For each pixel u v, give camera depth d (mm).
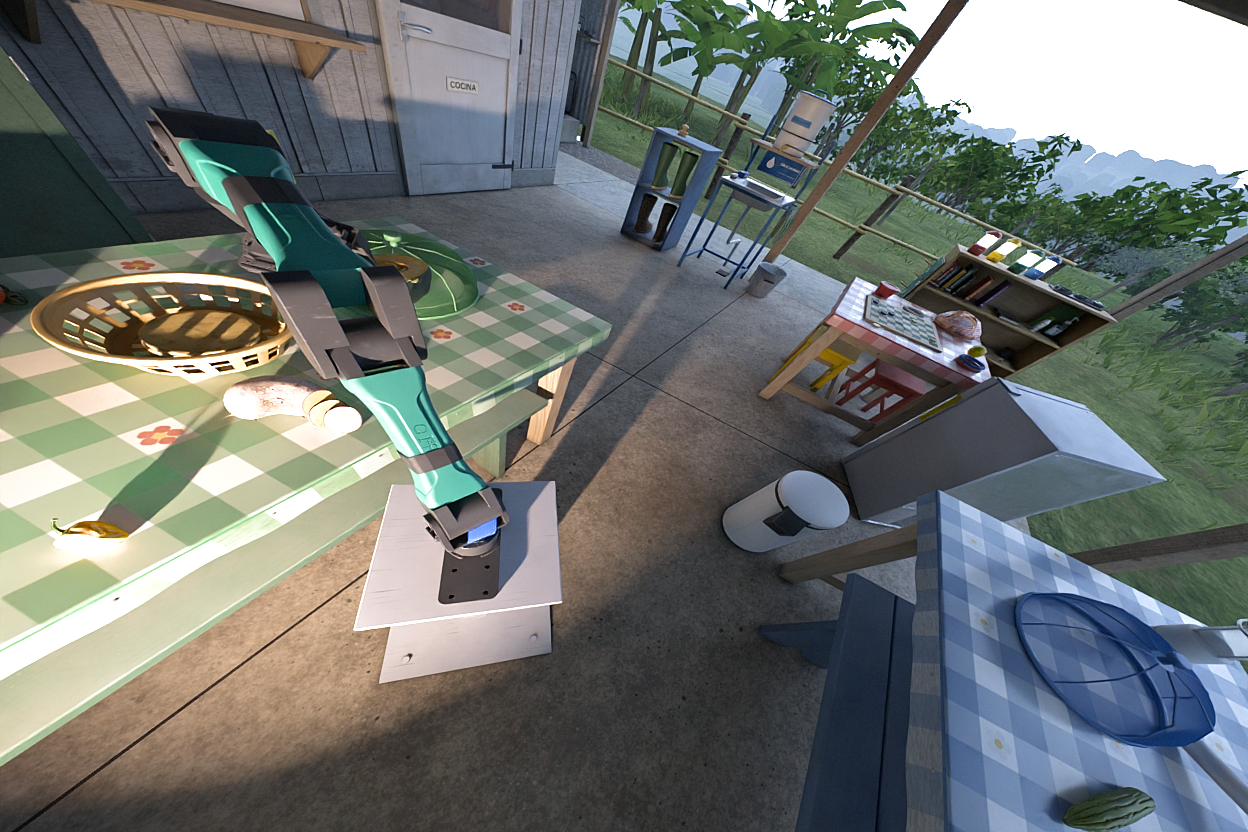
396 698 936
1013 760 593
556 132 3421
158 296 667
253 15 1615
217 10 1507
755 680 1207
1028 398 1435
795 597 1452
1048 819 550
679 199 3143
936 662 684
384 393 375
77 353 524
